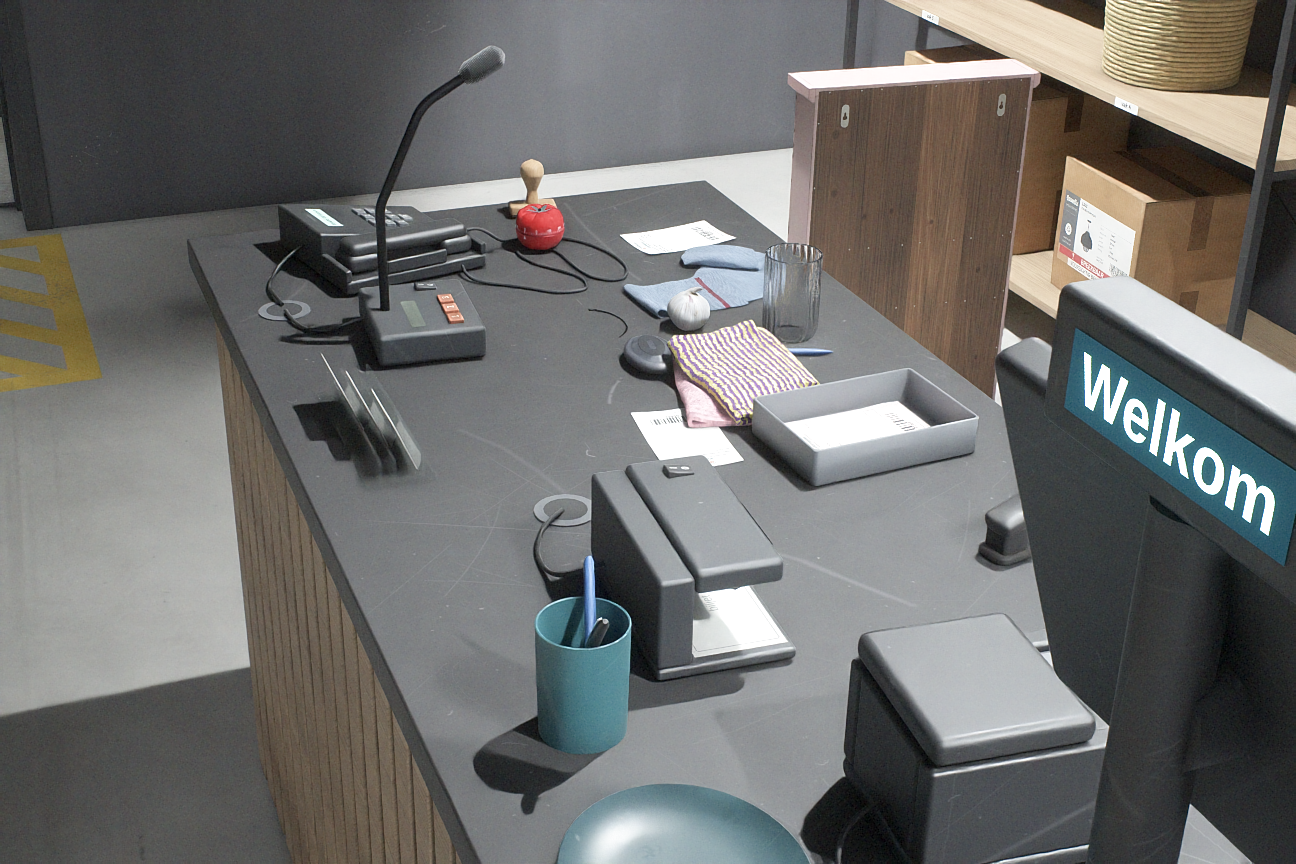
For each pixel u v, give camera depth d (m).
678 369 1.876
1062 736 1.136
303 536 1.836
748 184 5.309
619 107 5.348
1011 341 4.287
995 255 3.652
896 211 3.534
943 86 3.439
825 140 3.416
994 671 1.183
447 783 1.266
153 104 4.812
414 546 1.564
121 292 4.454
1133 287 0.786
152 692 2.914
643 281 2.140
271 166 5.015
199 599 3.173
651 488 1.462
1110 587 0.877
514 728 1.327
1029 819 1.160
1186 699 0.775
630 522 1.420
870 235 3.542
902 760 1.162
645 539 1.396
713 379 1.814
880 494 1.668
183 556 3.306
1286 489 0.669
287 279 2.123
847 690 1.379
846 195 3.484
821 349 1.951
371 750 1.647
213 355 4.121
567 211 2.360
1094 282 0.790
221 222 4.924
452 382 1.872
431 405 1.821
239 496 2.311
